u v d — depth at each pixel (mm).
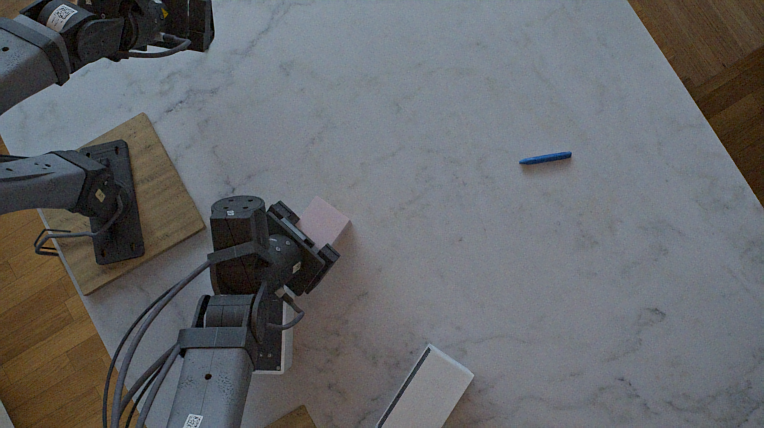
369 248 861
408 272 857
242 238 592
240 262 603
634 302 850
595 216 866
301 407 820
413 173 874
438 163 876
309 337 846
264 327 594
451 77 892
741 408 831
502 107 886
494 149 878
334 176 874
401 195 870
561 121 883
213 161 878
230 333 534
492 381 837
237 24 904
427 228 864
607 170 874
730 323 846
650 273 855
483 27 902
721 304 849
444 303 851
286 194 871
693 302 850
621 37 900
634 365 839
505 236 863
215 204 620
